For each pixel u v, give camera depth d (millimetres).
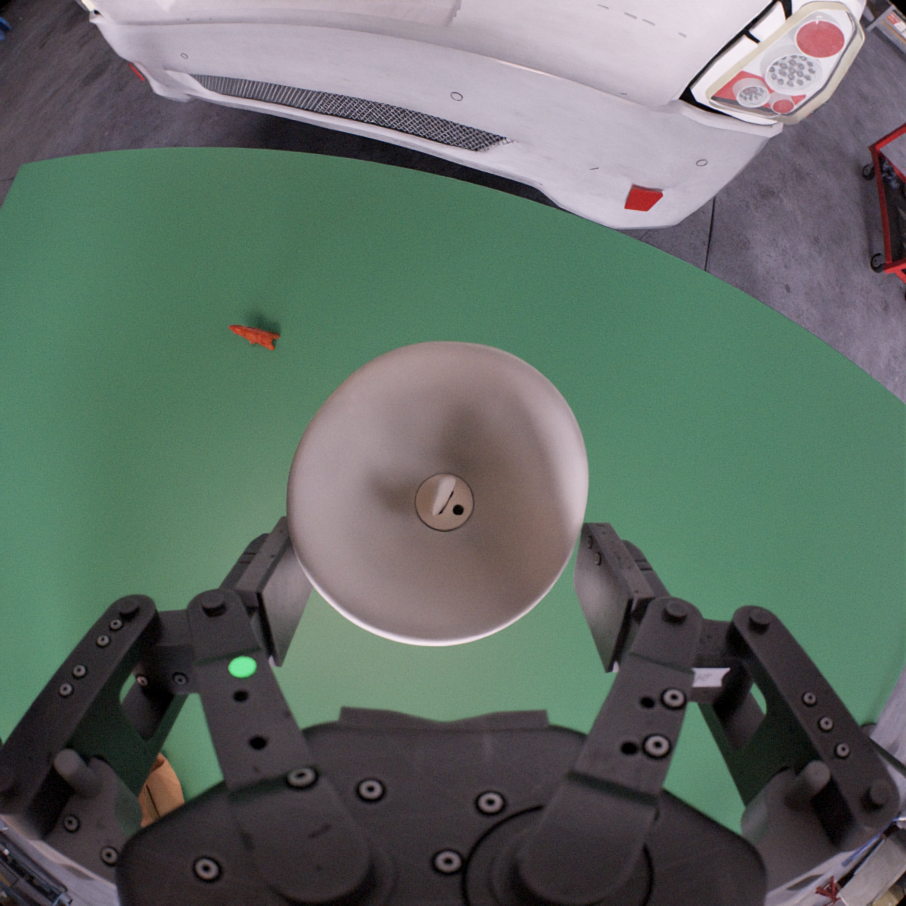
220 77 710
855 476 453
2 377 455
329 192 441
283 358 452
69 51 1216
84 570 469
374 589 104
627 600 86
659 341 447
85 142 1275
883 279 1284
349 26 485
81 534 466
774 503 456
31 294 447
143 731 64
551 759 52
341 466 120
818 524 457
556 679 469
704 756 477
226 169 438
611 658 92
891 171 1075
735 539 459
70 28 1194
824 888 1548
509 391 118
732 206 1286
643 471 455
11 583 473
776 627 70
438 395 125
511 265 444
